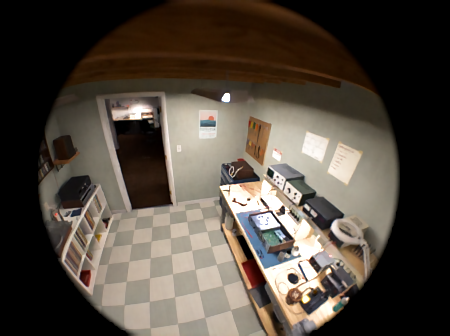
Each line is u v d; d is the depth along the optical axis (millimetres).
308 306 944
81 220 1845
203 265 2141
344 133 1142
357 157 1063
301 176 1557
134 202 3215
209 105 2432
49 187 1683
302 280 1143
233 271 2082
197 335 1411
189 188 3081
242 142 2911
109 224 2605
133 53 405
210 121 2558
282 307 977
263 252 1370
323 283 1076
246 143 2797
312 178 1515
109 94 1956
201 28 420
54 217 1646
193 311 1628
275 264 1268
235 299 1766
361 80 655
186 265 2126
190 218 2914
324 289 1066
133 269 2002
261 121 2258
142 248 2304
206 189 3208
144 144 6316
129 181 3895
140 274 1954
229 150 2917
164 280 1919
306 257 1324
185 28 409
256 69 892
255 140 2483
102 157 2341
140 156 5261
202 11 394
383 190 890
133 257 2158
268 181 1749
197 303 1708
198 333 1430
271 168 1681
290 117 1715
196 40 433
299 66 553
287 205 1927
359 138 1030
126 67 714
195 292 1819
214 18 413
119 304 1585
